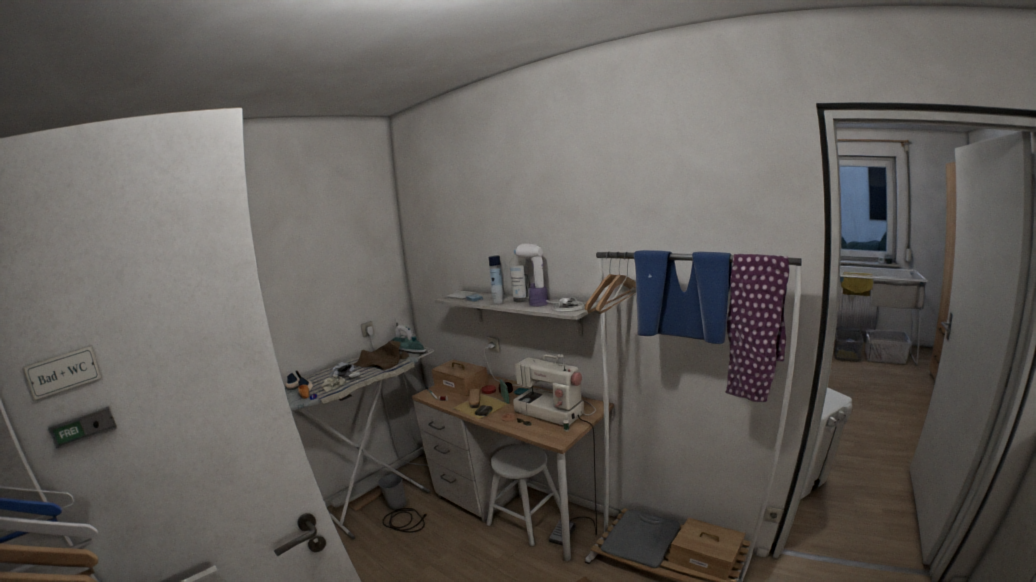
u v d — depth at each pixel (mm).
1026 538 578
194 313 652
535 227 2022
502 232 2160
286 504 802
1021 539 604
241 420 731
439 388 2324
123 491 499
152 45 763
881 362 3163
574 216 1873
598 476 2124
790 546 1565
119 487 494
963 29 669
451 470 2194
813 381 1425
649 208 1641
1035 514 577
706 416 1666
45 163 377
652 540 1712
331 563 883
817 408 1339
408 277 2767
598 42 1559
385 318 2662
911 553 1183
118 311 523
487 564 1838
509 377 2371
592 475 2149
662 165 1560
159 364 591
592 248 1853
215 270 685
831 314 1255
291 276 2131
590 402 2002
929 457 1447
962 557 883
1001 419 826
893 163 3186
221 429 693
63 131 395
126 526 489
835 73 1040
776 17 1106
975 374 1087
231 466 703
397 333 2590
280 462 800
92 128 441
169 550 555
